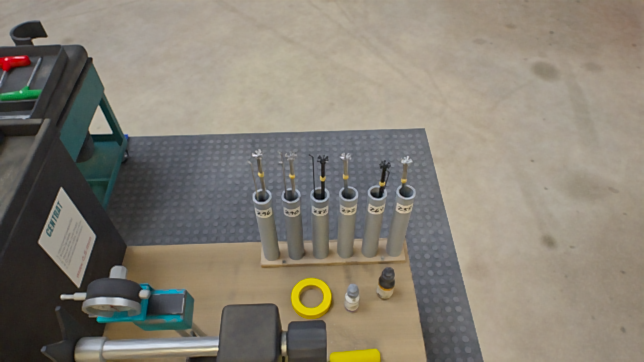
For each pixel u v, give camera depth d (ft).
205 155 5.017
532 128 5.267
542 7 6.900
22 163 2.180
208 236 4.357
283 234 4.367
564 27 6.560
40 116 3.256
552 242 4.305
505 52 6.191
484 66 6.000
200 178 4.810
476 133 5.221
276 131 5.259
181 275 3.002
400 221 2.722
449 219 4.476
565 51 6.198
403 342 2.716
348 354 2.594
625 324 3.803
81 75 3.846
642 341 3.713
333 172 4.853
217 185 4.749
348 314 2.827
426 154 5.008
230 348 1.392
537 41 6.347
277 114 5.439
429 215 4.496
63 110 3.572
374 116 5.409
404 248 3.121
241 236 4.350
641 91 5.667
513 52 6.190
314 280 2.909
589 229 4.395
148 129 5.291
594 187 4.718
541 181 4.772
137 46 6.324
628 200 4.610
